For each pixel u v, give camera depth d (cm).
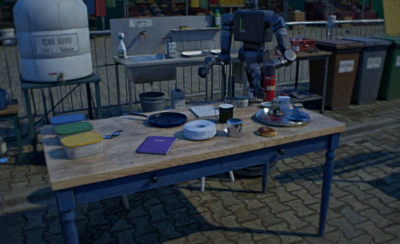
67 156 173.2
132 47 419.0
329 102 503.3
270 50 490.5
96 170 160.1
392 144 389.4
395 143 392.1
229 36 310.9
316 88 520.6
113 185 166.5
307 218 261.0
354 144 391.0
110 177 160.7
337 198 286.6
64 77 352.8
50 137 198.8
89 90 430.2
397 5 599.0
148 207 277.5
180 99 432.4
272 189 301.6
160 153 175.7
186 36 442.9
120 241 238.3
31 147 391.4
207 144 187.3
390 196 287.9
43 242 236.8
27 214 269.3
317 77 514.3
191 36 445.6
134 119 227.0
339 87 498.6
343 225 251.8
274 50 490.4
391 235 239.7
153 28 423.1
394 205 274.4
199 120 205.0
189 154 175.7
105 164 165.8
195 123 201.8
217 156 181.7
